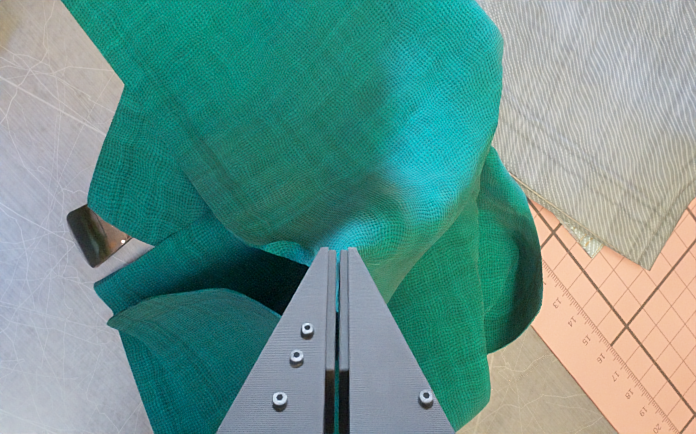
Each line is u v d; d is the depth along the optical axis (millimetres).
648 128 245
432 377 236
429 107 202
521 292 249
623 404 268
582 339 263
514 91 234
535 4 234
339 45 217
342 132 209
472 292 239
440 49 205
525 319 240
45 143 229
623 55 242
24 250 230
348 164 201
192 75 227
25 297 231
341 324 134
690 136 244
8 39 224
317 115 214
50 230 231
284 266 234
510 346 262
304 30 222
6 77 225
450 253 243
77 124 230
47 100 228
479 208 246
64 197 231
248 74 226
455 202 189
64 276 233
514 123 235
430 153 196
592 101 241
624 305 265
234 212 189
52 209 231
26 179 229
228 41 229
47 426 236
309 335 128
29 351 233
